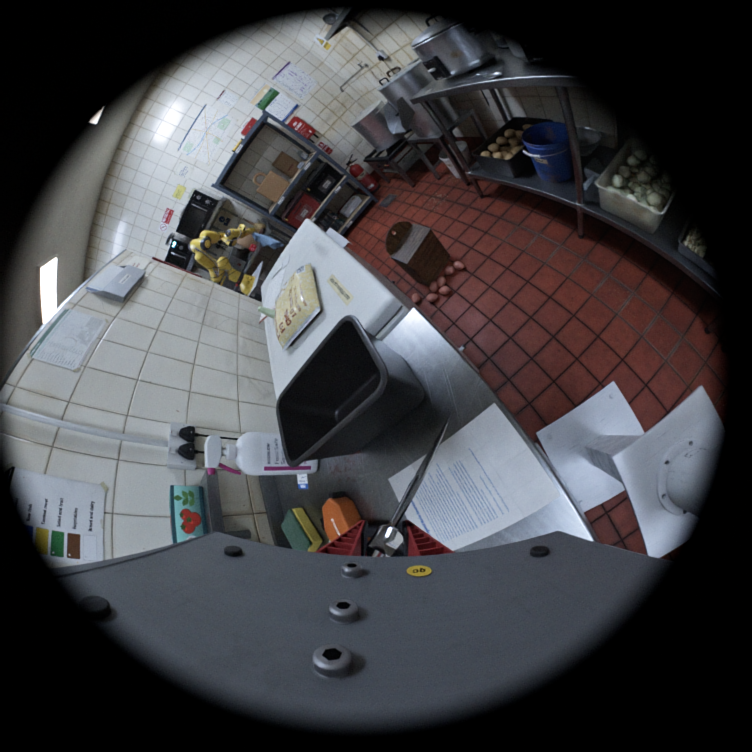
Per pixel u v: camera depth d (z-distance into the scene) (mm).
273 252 2644
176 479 489
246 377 980
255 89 1098
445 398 366
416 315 448
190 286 1109
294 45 797
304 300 707
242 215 2136
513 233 1099
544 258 950
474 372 341
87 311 517
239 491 604
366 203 2202
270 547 64
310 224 1084
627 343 610
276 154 1755
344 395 509
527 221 1035
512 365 1010
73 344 422
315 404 501
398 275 1723
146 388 586
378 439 441
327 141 1817
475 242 1287
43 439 236
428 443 366
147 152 1096
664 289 463
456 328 1281
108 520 280
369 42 637
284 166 1789
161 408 590
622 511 472
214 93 966
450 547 284
